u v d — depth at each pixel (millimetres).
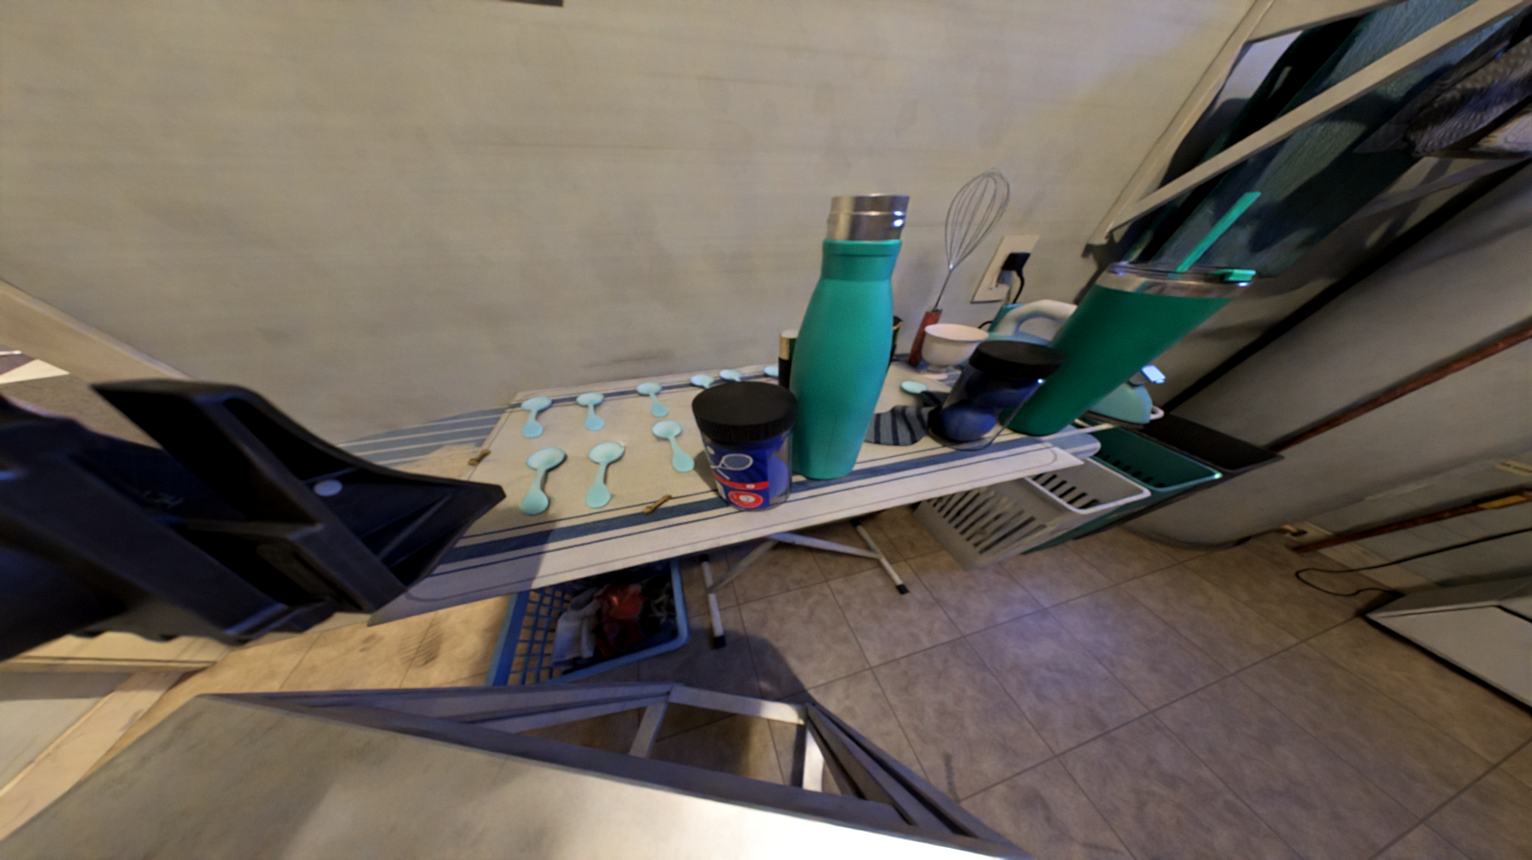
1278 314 873
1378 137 388
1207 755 708
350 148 263
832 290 171
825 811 130
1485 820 630
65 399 608
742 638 910
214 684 832
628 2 243
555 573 229
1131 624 932
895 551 1138
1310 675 827
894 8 278
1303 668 839
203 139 242
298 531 86
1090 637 905
